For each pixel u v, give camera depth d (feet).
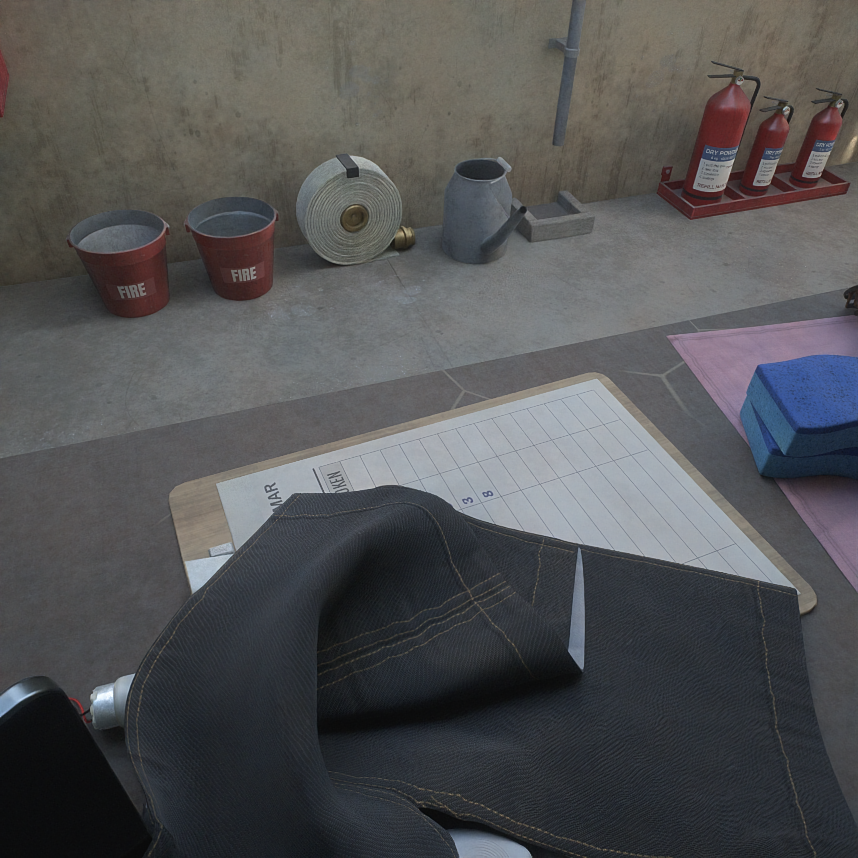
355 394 1.795
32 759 0.684
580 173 9.356
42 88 6.801
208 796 1.068
